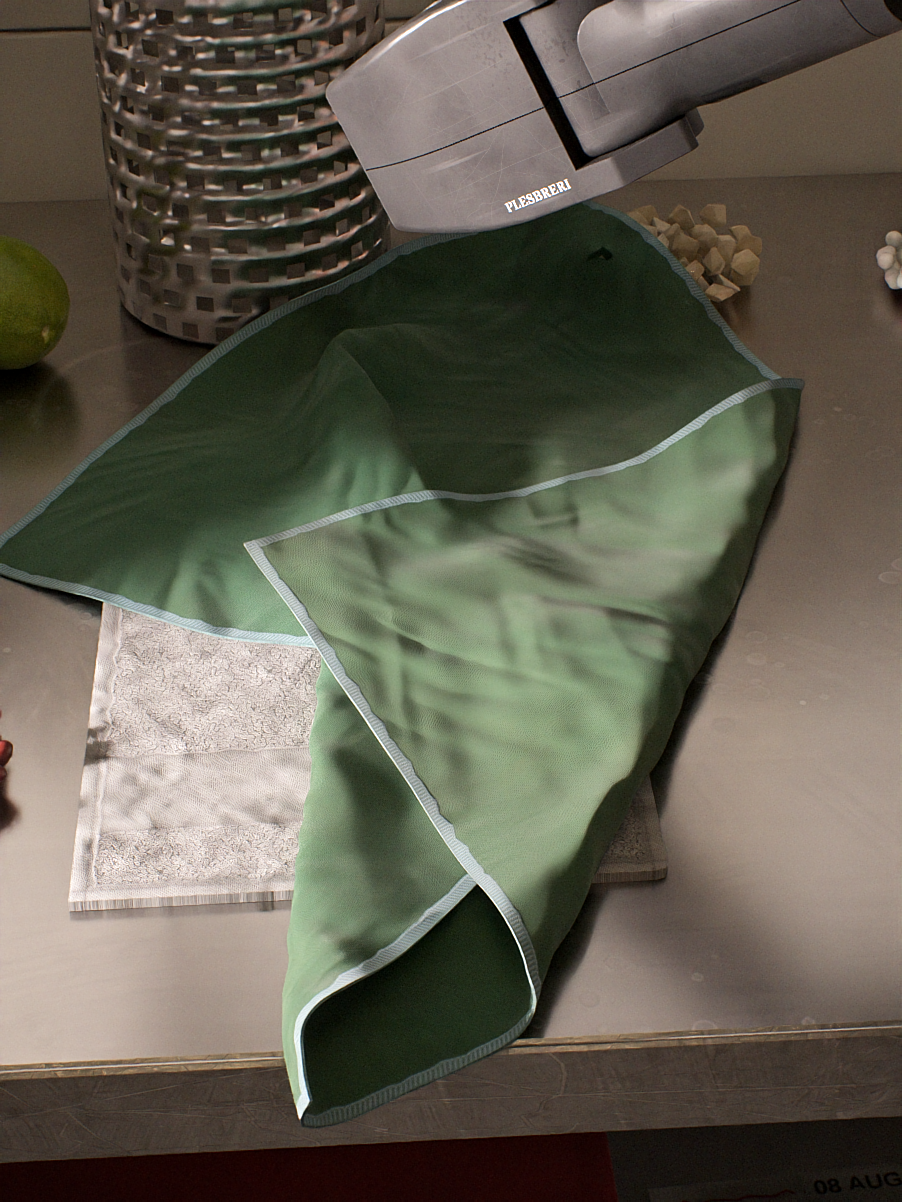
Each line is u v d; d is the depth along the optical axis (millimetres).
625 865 742
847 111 1174
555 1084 692
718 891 738
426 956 711
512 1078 690
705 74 792
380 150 857
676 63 791
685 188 1172
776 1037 688
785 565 890
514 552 879
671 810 771
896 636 851
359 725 792
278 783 777
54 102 1145
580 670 801
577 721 782
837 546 901
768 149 1183
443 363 1020
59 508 924
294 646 842
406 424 978
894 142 1185
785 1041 688
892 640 849
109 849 751
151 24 956
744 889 738
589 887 720
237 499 923
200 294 1019
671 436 950
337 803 753
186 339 1038
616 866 742
